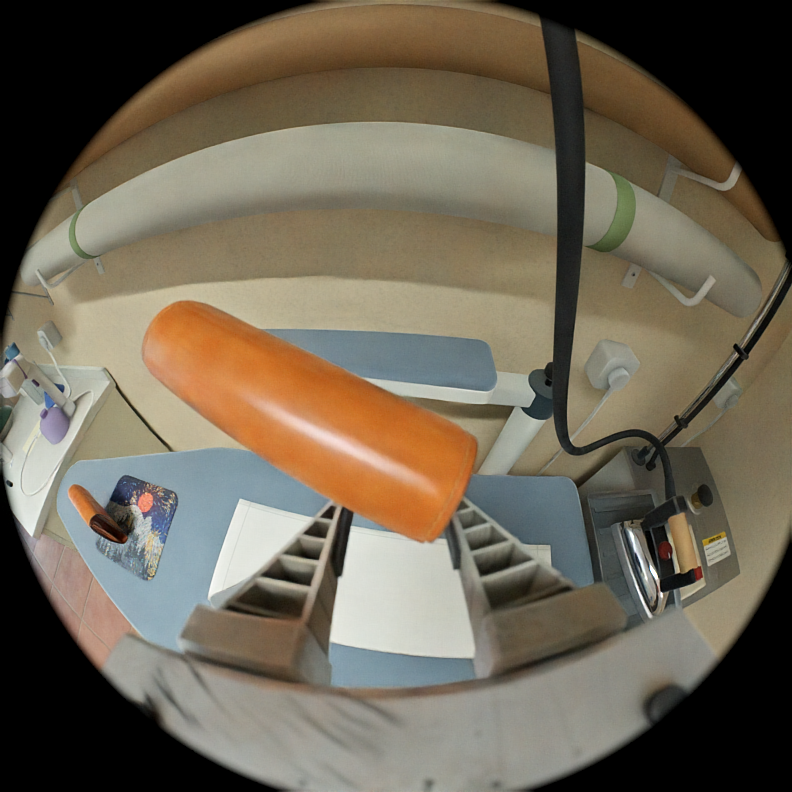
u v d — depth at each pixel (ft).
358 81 0.606
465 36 0.327
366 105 0.688
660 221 0.599
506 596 0.184
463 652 0.913
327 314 1.458
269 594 0.178
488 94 0.621
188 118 0.593
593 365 1.494
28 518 0.822
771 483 1.069
